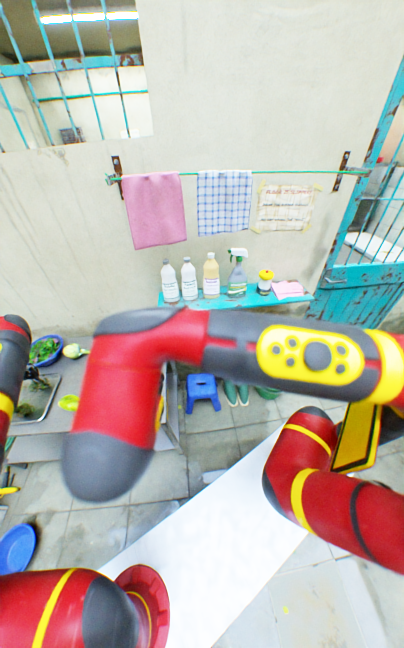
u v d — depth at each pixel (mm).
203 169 737
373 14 486
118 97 2429
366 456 297
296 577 879
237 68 548
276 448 481
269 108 625
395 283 1338
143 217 691
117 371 178
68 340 1222
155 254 960
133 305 1154
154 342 186
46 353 1048
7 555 942
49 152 629
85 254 906
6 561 925
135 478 168
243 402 1596
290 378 185
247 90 587
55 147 623
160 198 651
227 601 465
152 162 700
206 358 186
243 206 714
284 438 487
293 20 486
